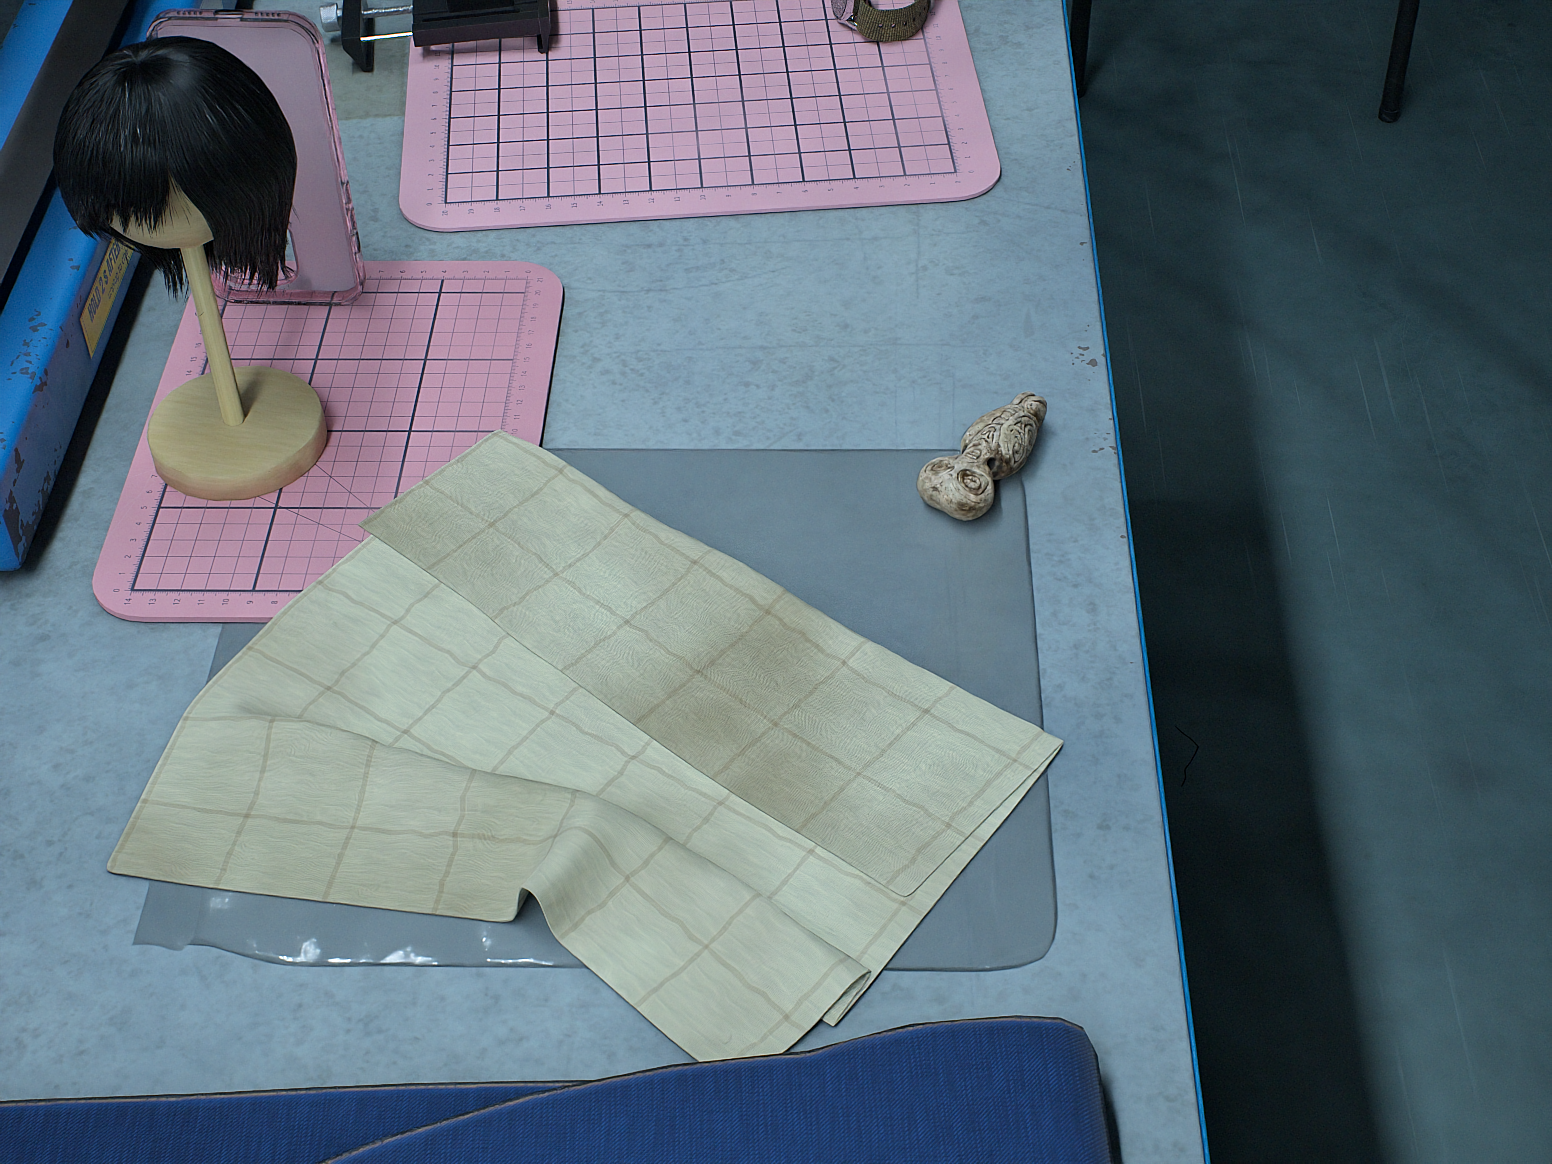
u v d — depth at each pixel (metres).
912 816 0.834
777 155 1.142
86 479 0.979
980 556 0.935
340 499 0.962
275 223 0.891
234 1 1.239
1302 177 2.515
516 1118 0.714
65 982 0.790
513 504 0.954
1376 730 1.929
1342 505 2.131
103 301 1.023
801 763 0.853
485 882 0.816
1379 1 2.780
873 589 0.922
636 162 1.140
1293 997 1.736
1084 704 0.876
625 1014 0.777
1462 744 1.916
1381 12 2.762
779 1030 0.769
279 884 0.817
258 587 0.924
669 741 0.862
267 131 0.869
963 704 0.873
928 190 1.118
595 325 1.050
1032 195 1.119
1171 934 0.797
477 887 0.815
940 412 1.002
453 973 0.790
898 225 1.103
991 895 0.810
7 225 1.005
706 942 0.793
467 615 0.910
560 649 0.897
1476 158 2.536
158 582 0.927
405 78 1.205
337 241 1.041
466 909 0.808
